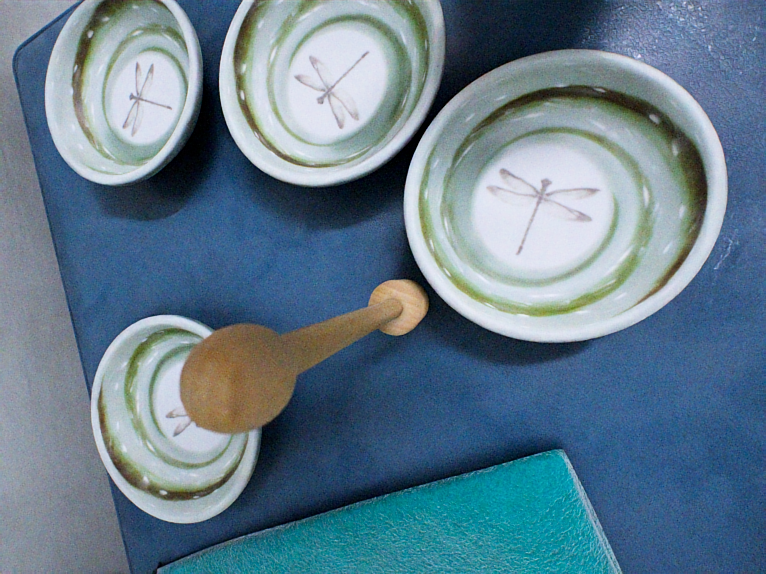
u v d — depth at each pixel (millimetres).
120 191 178
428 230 118
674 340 112
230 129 131
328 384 148
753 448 107
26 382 195
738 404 108
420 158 112
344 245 144
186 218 167
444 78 132
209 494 145
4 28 242
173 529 171
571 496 115
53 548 185
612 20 117
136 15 155
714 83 109
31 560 175
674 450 113
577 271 112
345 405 146
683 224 97
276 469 155
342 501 147
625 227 108
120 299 179
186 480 154
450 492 125
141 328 147
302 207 150
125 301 178
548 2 122
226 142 160
